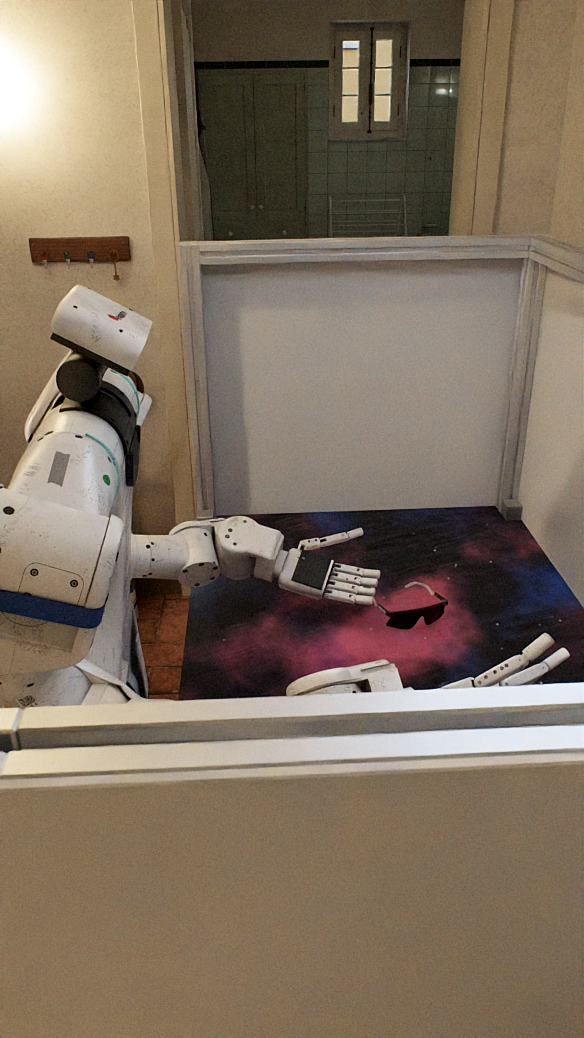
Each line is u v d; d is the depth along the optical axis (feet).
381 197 20.632
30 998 1.081
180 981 1.081
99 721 1.016
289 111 18.582
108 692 3.073
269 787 0.931
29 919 1.011
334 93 19.928
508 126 7.542
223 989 1.094
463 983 1.116
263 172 19.125
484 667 4.365
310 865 0.993
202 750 0.966
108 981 1.073
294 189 19.344
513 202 7.848
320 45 19.076
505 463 5.899
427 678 4.286
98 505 2.532
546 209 7.888
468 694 1.054
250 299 5.397
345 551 5.570
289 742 0.977
